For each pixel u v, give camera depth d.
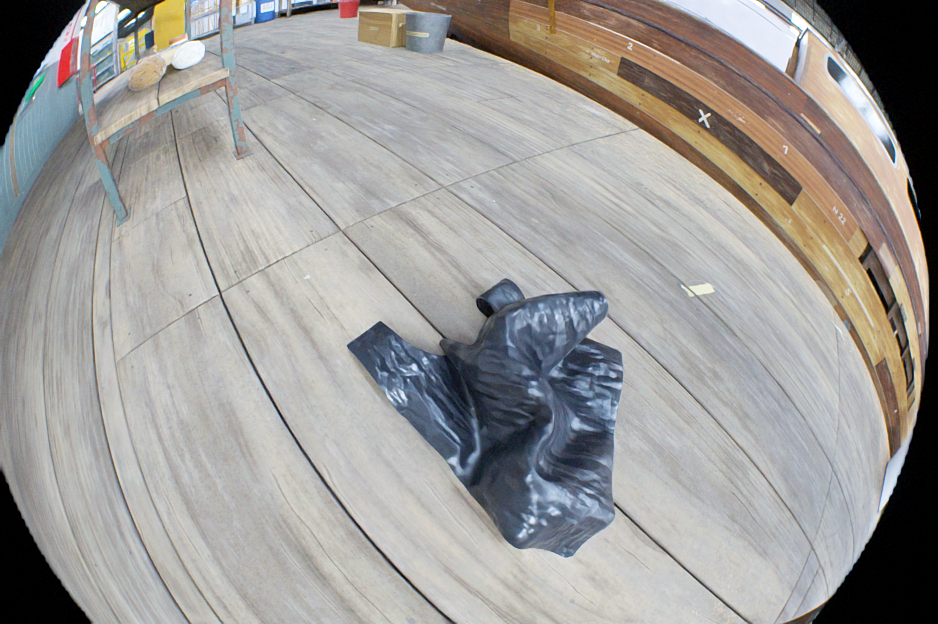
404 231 0.632
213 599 0.225
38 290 0.397
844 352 0.639
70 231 0.540
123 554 0.202
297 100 1.032
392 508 0.352
